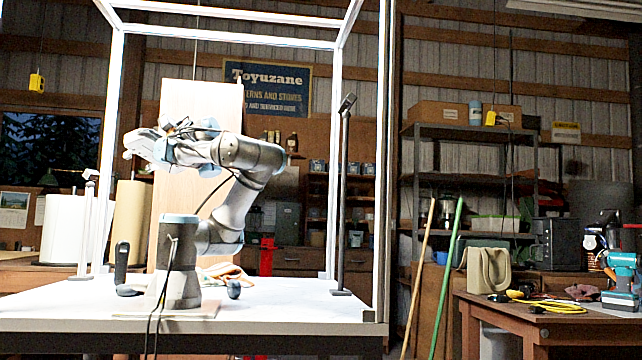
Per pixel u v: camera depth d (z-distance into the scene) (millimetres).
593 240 2077
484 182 4396
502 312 1906
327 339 935
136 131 1177
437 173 4057
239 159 948
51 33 4277
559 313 1693
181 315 906
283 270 3808
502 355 2449
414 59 4789
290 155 4266
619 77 5130
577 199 4689
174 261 970
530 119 4913
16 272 1846
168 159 1062
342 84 4643
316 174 4161
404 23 4814
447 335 2304
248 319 924
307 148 4469
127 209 1986
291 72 4536
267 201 4303
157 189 1766
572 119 4987
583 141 4935
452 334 2286
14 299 1039
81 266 1408
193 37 1740
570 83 5030
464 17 4784
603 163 4986
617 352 2409
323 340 934
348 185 4490
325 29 4656
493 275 2153
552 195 4703
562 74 5027
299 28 4639
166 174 1777
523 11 5041
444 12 4756
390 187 976
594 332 1669
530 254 2734
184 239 982
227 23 4534
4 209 4011
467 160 4756
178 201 1773
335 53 1785
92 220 2004
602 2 3262
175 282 959
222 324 902
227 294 1194
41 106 4179
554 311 1690
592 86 5077
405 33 4763
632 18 3483
